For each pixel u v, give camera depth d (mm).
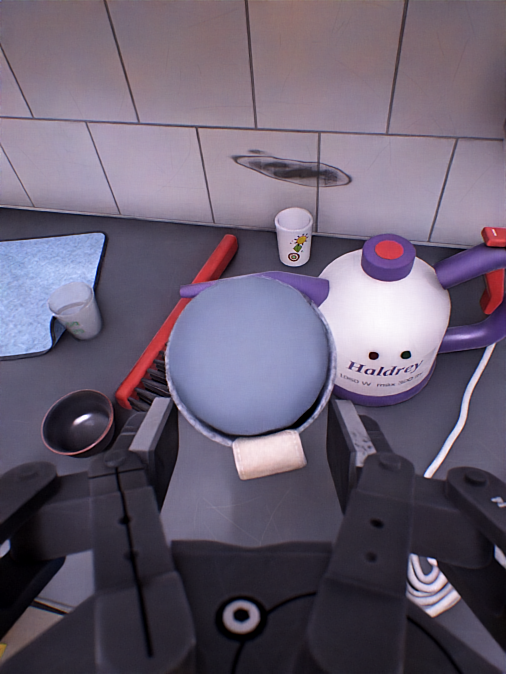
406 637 69
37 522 104
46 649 67
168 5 470
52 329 540
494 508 97
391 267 388
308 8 444
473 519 99
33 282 632
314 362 135
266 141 561
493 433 452
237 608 73
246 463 128
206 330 137
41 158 660
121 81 544
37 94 582
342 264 446
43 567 106
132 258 652
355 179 573
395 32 443
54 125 612
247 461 128
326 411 481
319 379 135
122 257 655
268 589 77
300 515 418
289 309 138
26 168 681
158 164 622
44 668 64
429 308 410
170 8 471
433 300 415
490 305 442
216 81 518
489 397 476
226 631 69
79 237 686
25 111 606
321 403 147
